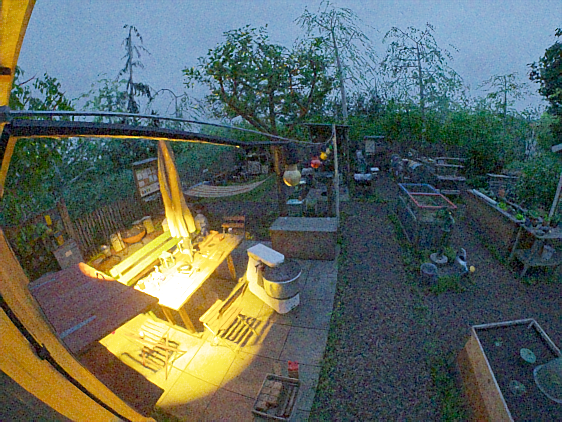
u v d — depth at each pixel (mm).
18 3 141
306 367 1796
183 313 2141
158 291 2055
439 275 2501
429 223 3041
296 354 1970
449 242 3003
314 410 1331
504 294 1764
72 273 1083
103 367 842
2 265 230
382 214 5059
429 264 2592
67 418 61
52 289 826
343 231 4504
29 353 90
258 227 5208
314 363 1827
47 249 3011
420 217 3069
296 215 5299
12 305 138
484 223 3063
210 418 1292
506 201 2843
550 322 1072
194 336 2270
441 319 1884
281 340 2179
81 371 317
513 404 521
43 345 120
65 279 980
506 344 885
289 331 2294
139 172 5748
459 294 2123
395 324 2058
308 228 3522
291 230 3546
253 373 1786
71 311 679
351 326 2205
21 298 244
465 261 2335
